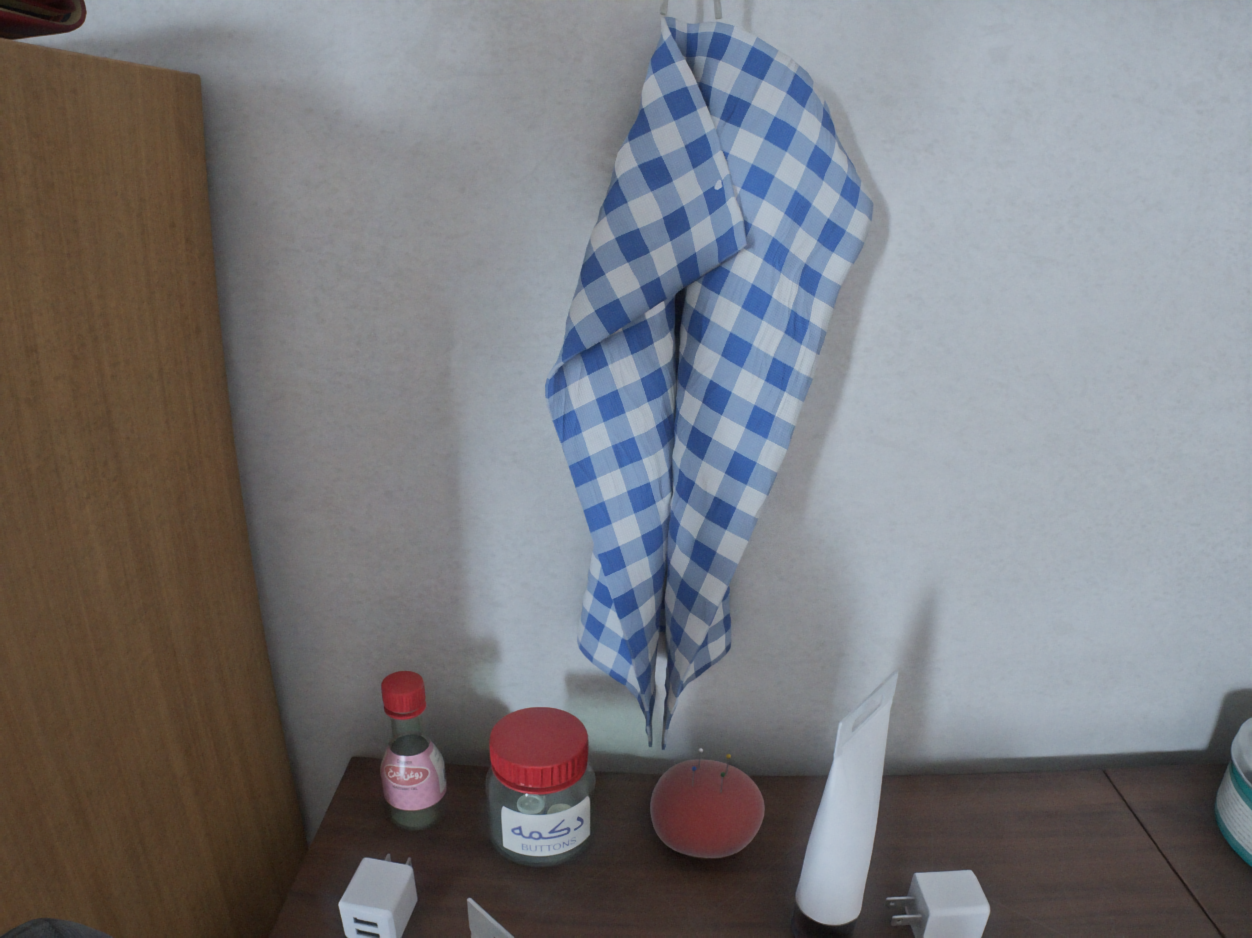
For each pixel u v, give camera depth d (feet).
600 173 1.425
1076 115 1.345
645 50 1.351
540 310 1.512
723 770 1.585
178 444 1.356
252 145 1.427
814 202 1.233
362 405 1.588
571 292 1.499
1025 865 1.478
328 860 1.495
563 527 1.656
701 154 1.236
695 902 1.428
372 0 1.336
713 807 1.493
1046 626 1.691
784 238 1.230
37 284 0.974
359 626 1.758
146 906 1.214
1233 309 1.443
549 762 1.441
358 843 1.543
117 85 1.105
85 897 1.060
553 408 1.301
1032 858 1.494
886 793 1.696
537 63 1.365
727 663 1.748
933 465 1.579
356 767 1.758
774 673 1.752
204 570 1.454
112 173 1.116
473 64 1.369
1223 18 1.270
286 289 1.516
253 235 1.483
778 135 1.196
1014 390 1.521
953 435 1.557
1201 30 1.280
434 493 1.644
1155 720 1.768
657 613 1.447
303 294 1.518
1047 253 1.431
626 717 1.806
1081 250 1.425
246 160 1.436
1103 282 1.442
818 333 1.281
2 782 0.911
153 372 1.268
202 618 1.445
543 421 1.584
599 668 1.631
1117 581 1.649
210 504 1.476
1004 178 1.391
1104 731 1.782
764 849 1.552
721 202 1.229
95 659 1.116
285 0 1.338
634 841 1.576
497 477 1.626
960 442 1.561
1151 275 1.432
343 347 1.550
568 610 1.720
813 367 1.286
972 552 1.639
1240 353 1.471
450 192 1.446
